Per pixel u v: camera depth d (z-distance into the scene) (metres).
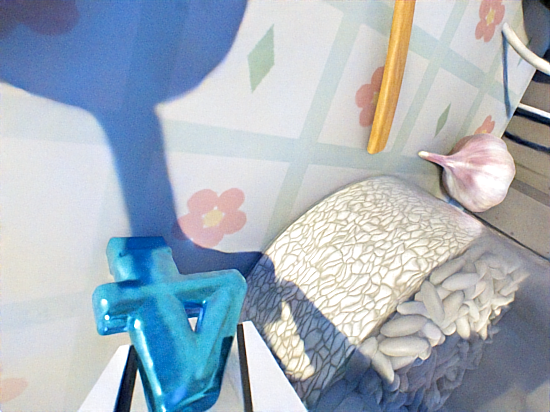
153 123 0.120
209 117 0.132
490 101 0.278
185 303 0.115
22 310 0.119
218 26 0.119
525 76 0.300
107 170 0.117
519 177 0.358
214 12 0.116
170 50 0.113
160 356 0.093
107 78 0.105
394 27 0.158
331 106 0.170
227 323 0.112
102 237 0.126
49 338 0.130
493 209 0.353
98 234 0.125
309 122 0.165
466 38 0.217
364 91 0.180
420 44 0.192
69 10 0.092
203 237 0.156
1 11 0.084
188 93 0.123
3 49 0.088
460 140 0.258
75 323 0.134
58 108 0.101
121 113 0.112
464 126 0.269
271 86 0.143
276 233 0.186
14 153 0.099
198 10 0.113
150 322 0.101
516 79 0.291
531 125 0.353
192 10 0.112
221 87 0.130
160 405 0.083
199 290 0.120
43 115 0.099
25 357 0.127
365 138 0.198
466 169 0.236
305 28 0.141
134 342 0.098
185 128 0.128
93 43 0.099
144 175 0.126
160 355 0.093
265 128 0.151
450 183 0.249
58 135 0.103
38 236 0.112
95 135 0.110
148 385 0.088
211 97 0.129
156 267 0.120
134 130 0.117
